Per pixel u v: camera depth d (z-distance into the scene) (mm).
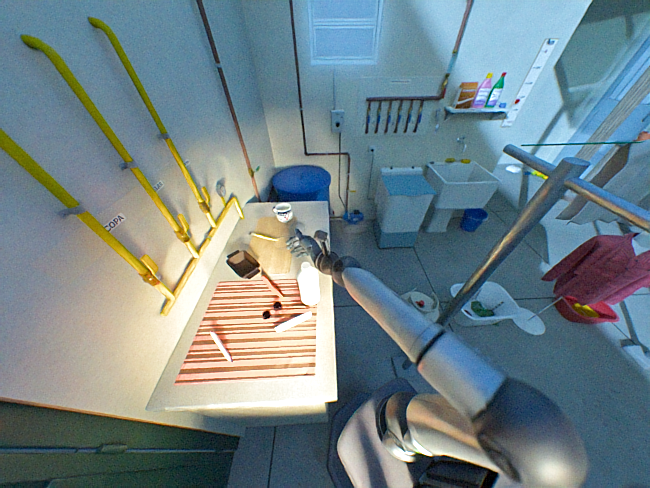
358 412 599
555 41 1754
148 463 679
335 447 1115
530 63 1857
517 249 2554
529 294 2087
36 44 410
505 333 1804
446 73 1836
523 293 2096
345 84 1901
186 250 846
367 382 1543
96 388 510
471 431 276
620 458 1259
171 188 775
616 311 1950
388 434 537
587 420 1385
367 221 2988
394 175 2282
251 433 1343
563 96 3627
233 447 1239
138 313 626
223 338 784
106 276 540
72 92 483
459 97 1908
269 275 1003
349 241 2678
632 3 2893
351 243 2650
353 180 2578
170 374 700
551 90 3556
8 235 379
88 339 497
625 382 1540
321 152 2321
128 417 590
